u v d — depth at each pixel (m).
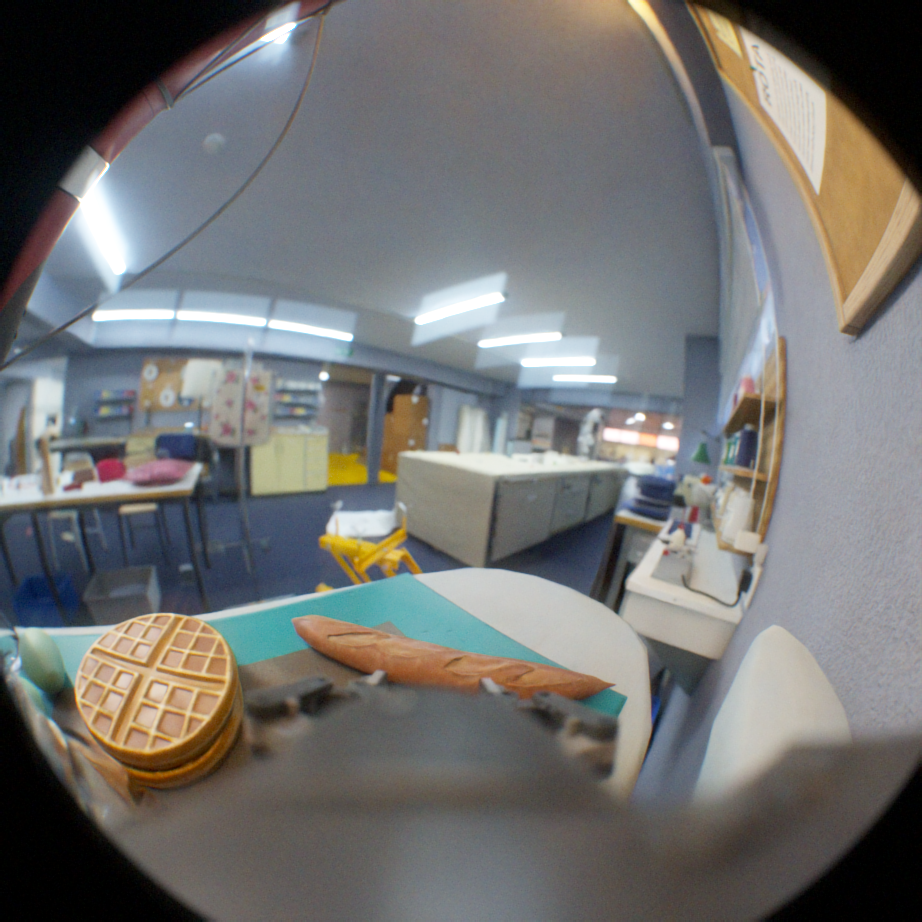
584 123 0.476
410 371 4.891
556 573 2.480
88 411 1.298
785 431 0.375
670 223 0.899
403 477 2.946
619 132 0.473
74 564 0.638
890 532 0.065
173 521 1.985
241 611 0.261
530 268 1.711
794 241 0.180
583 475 3.431
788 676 0.079
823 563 0.165
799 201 0.108
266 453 3.206
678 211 0.793
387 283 2.067
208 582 1.381
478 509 2.290
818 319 0.183
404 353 4.655
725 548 0.475
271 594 1.521
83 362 1.043
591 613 0.386
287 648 0.234
